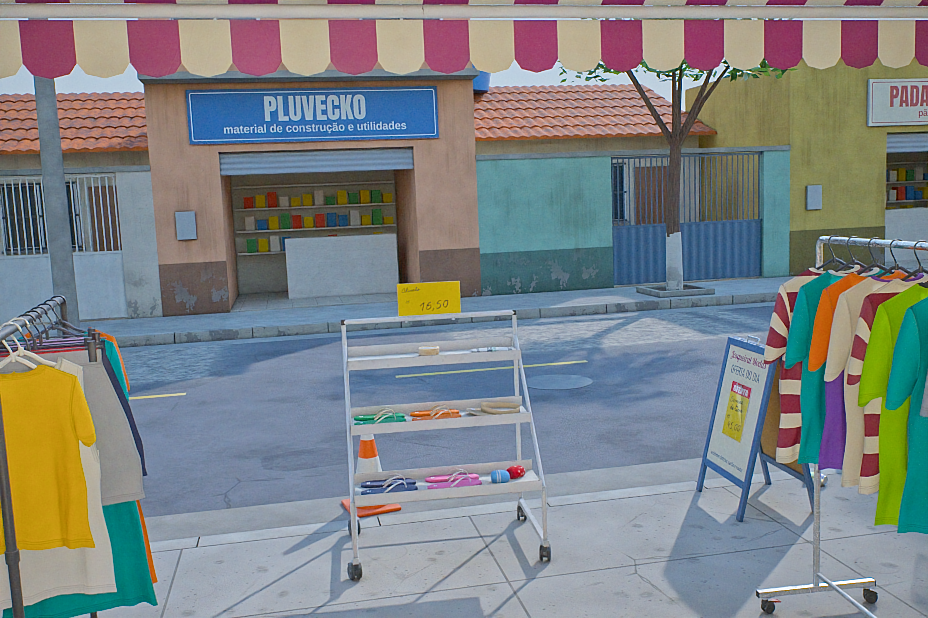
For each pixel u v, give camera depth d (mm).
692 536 4286
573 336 10561
